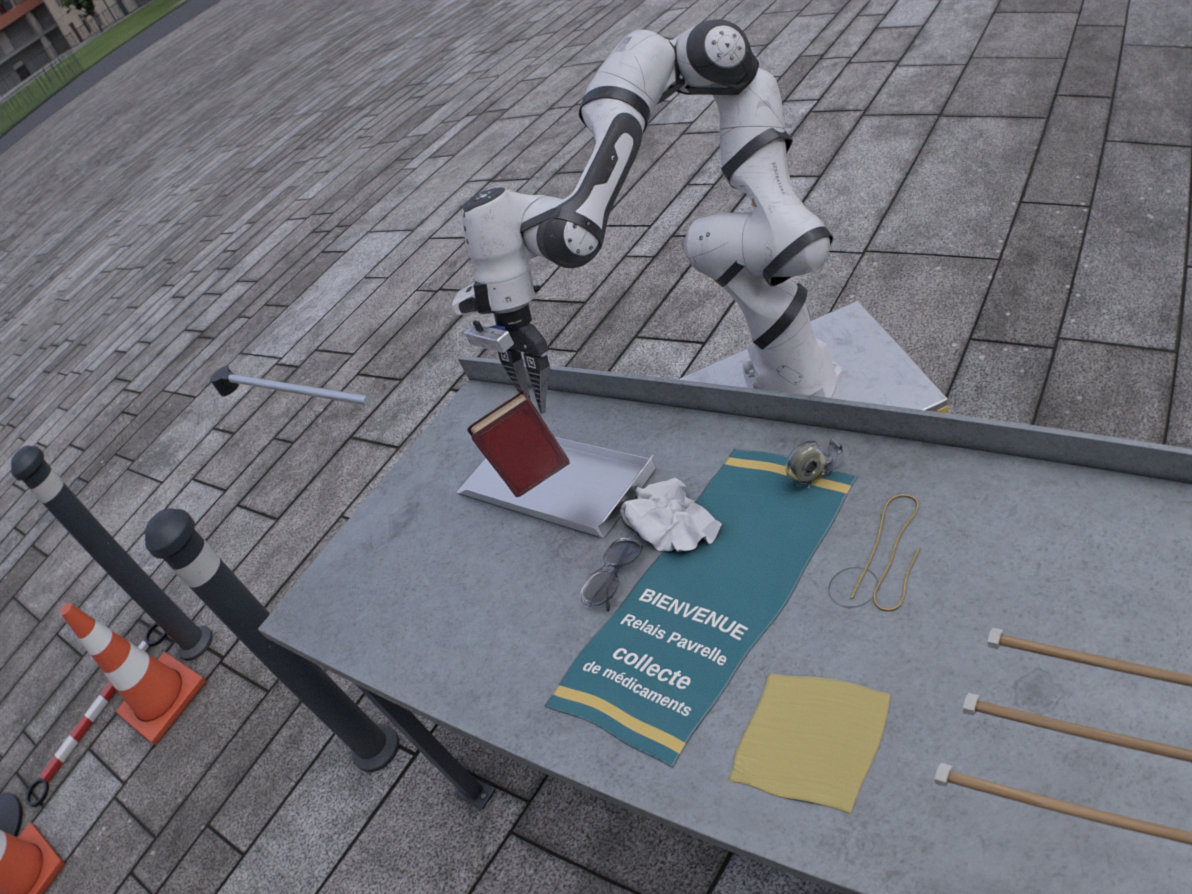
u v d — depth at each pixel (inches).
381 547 69.12
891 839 39.94
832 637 49.48
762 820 43.19
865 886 38.74
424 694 57.01
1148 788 36.20
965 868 37.44
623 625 55.44
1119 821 28.60
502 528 65.79
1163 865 33.35
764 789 44.36
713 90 56.06
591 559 60.47
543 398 59.75
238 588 77.07
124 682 105.51
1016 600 46.52
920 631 47.58
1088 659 33.83
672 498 61.43
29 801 106.43
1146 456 47.55
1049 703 41.55
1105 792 37.07
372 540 70.12
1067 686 41.77
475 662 57.50
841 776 43.30
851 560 52.77
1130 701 39.67
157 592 111.06
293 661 82.51
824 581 52.42
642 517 60.02
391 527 70.44
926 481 54.84
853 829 41.06
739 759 46.13
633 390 70.12
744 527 57.64
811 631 50.29
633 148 53.81
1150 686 39.71
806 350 63.82
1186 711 37.90
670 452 65.24
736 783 45.22
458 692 56.18
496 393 78.49
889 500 54.75
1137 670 32.52
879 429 58.77
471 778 84.86
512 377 60.74
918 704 44.54
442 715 55.27
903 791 41.47
